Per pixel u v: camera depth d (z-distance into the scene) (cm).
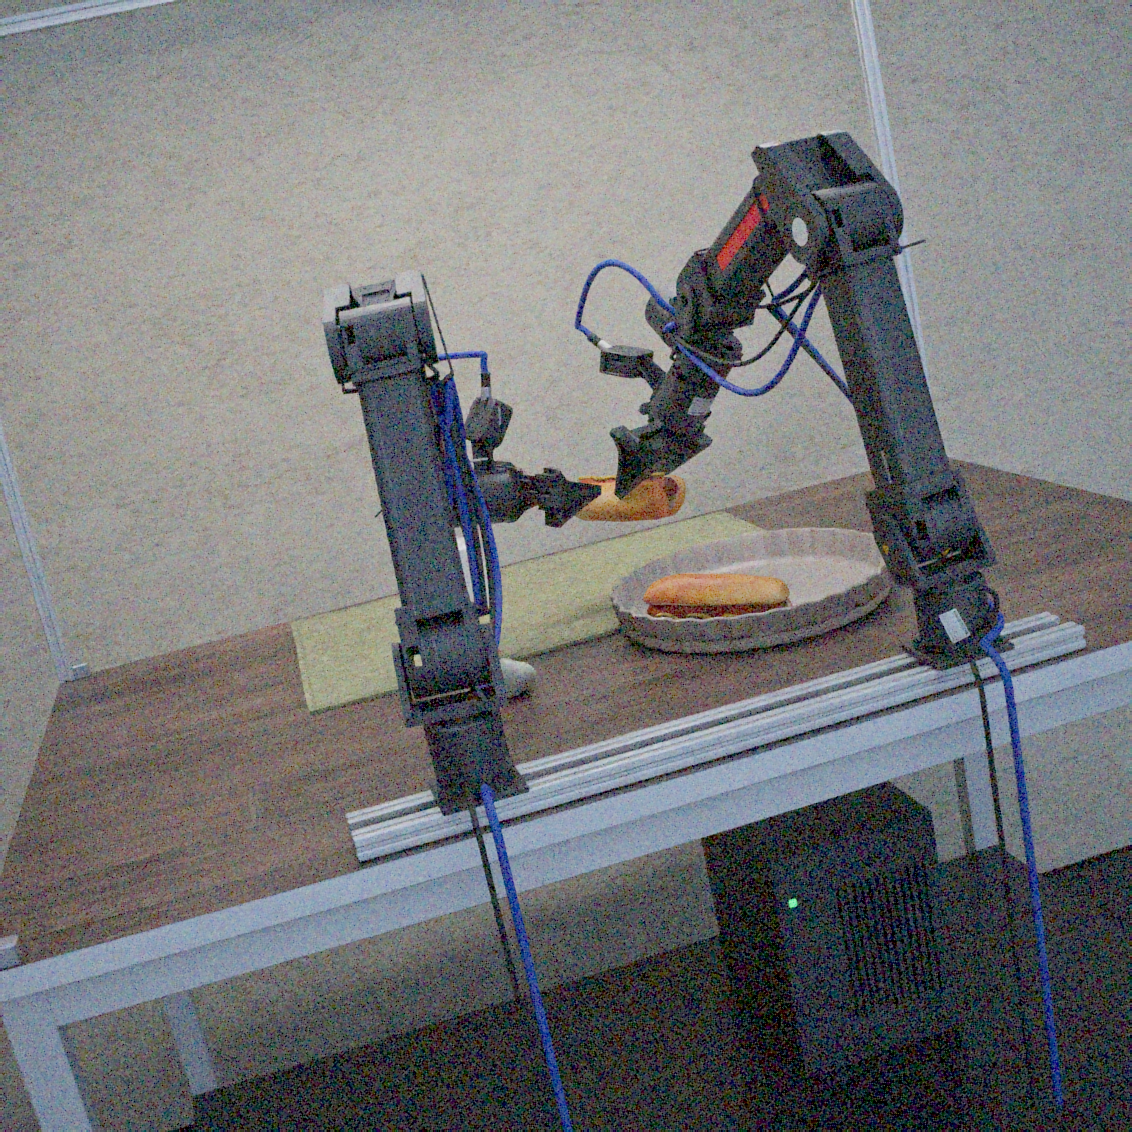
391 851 112.8
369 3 203.7
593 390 220.8
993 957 189.1
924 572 122.9
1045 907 198.2
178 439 210.4
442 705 113.2
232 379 210.2
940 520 120.7
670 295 153.1
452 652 113.1
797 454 229.0
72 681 185.4
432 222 211.4
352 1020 233.1
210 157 203.7
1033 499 174.3
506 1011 202.0
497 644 125.5
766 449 227.9
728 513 200.1
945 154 224.2
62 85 198.0
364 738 140.8
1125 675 125.2
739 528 188.9
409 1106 184.2
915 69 220.7
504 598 179.3
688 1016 191.3
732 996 193.8
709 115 216.1
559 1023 196.2
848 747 119.0
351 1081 192.5
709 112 216.0
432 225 211.5
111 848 126.1
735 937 188.4
